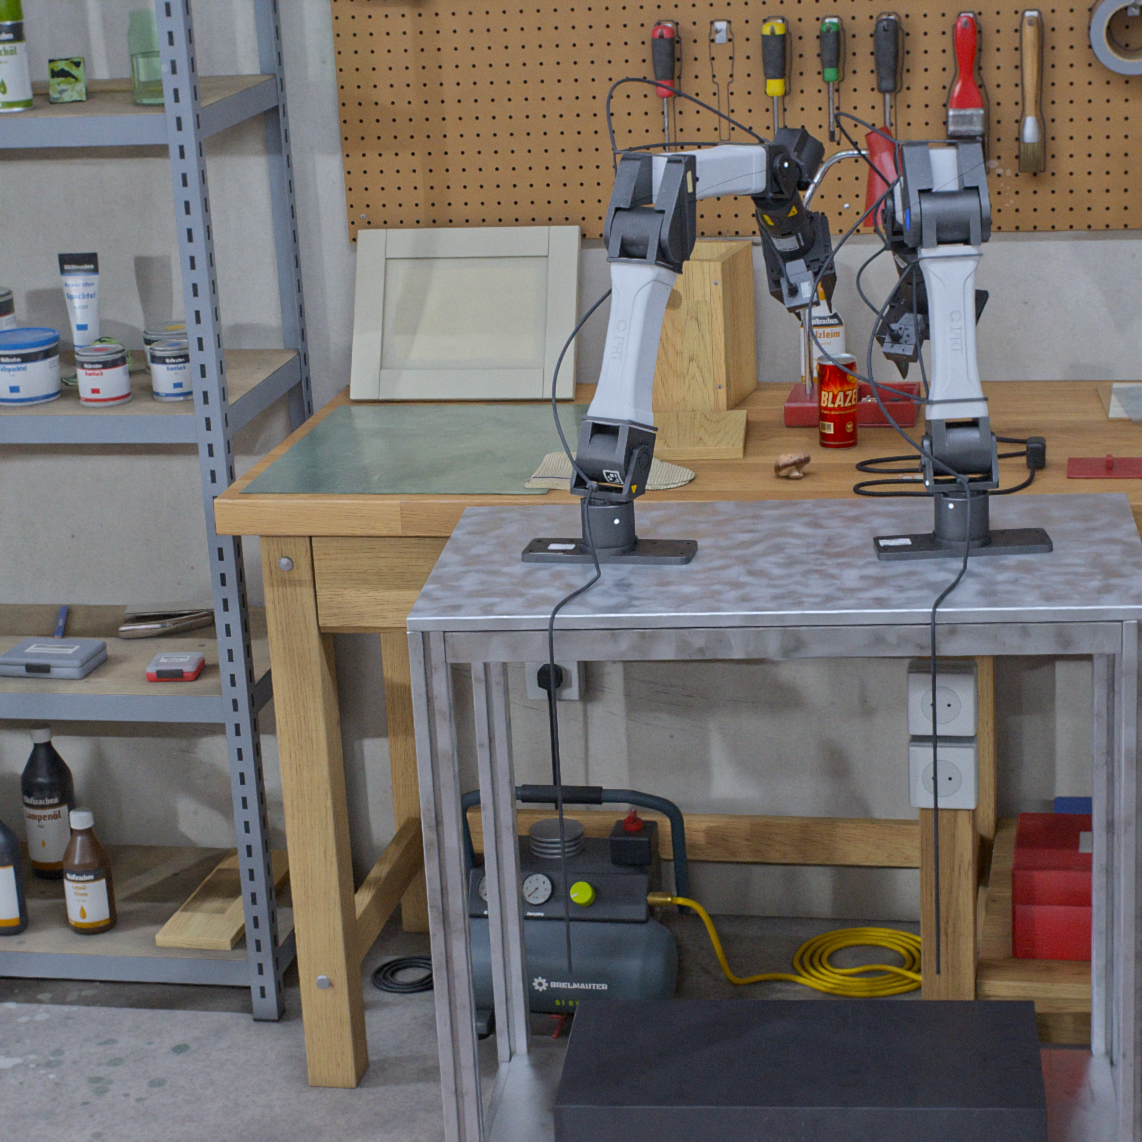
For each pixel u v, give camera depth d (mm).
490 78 3974
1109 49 3723
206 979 4052
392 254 4050
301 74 4054
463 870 3091
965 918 3569
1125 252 3890
